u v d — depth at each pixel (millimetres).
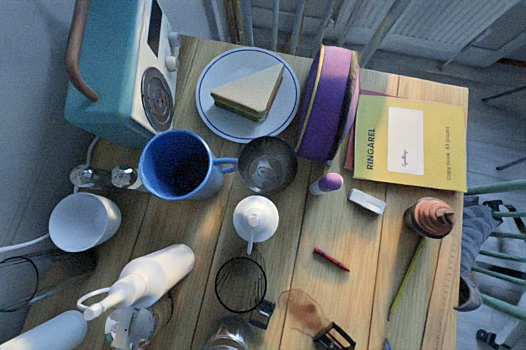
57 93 333
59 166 361
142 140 329
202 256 355
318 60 303
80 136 388
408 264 353
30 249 343
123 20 281
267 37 1296
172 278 266
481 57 1189
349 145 379
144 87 286
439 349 327
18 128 293
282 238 360
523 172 1141
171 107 371
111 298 193
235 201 372
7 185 295
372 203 359
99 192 375
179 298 344
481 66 1243
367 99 390
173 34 360
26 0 273
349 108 292
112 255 356
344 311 340
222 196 374
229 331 293
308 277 349
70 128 366
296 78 394
